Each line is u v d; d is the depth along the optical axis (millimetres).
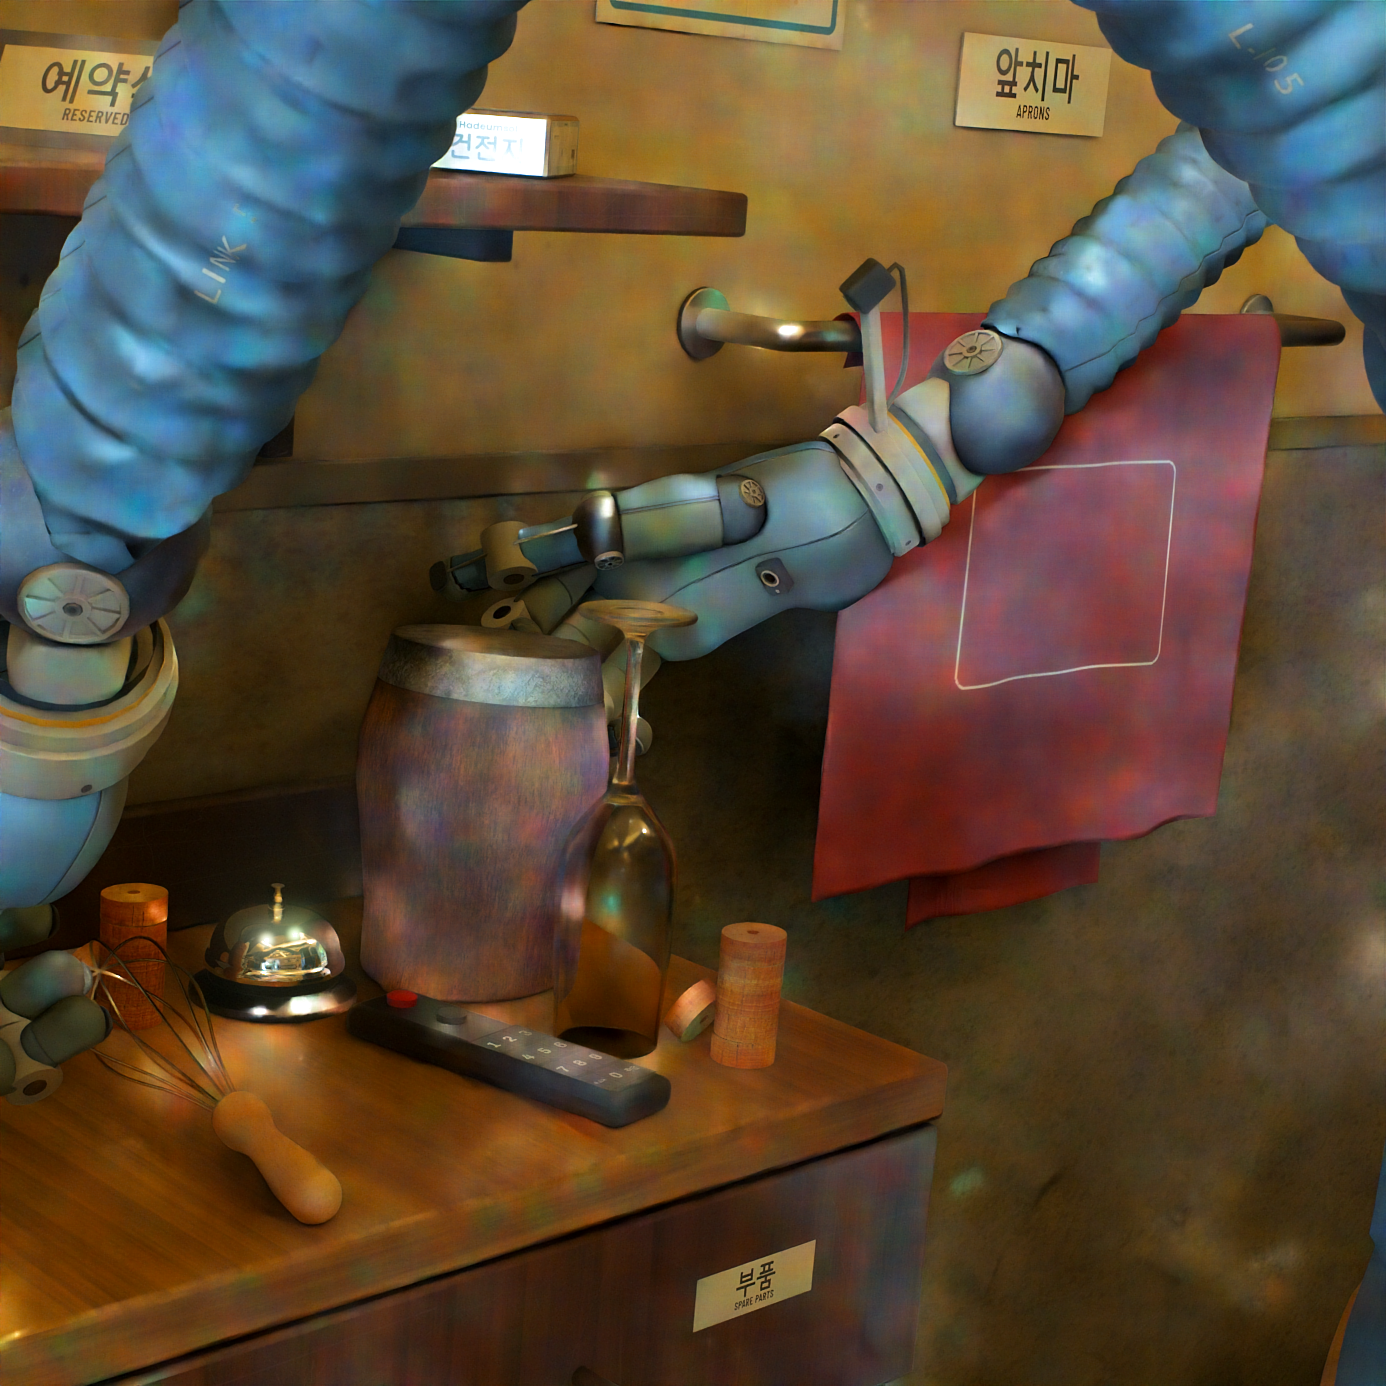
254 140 716
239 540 1457
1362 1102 2462
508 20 717
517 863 1352
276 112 709
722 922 1797
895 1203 1334
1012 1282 2129
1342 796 2321
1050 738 1864
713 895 1785
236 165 721
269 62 698
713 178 1649
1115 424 1839
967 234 1825
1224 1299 2365
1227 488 1950
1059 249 1562
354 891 1525
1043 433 1525
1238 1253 2365
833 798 1713
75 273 778
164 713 917
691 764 1743
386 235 765
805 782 1825
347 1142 1179
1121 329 1538
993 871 1909
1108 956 2124
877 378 1487
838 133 1717
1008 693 1820
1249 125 699
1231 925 2241
